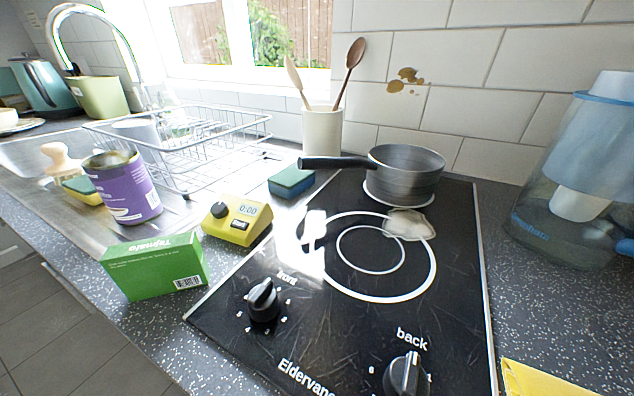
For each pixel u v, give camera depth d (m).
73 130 0.855
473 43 0.435
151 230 0.379
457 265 0.307
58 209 0.417
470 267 0.304
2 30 1.221
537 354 0.221
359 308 0.254
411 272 0.296
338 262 0.310
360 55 0.513
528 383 0.184
